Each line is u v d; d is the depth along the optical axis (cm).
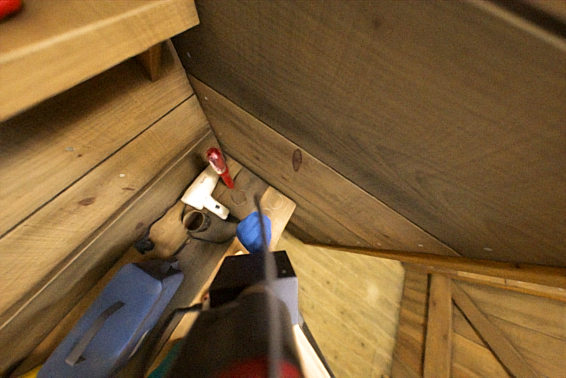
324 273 119.7
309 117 21.7
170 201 45.9
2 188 18.8
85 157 24.3
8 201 19.8
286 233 126.1
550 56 8.6
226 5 16.5
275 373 6.0
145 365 8.7
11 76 10.3
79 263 30.8
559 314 62.0
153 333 35.9
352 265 125.6
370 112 16.4
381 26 11.3
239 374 6.7
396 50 11.8
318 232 70.2
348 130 19.7
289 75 18.5
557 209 13.6
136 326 28.0
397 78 13.0
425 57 11.2
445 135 14.2
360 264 127.0
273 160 39.2
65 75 12.2
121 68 22.6
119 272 30.2
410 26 10.5
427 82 12.2
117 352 26.3
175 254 42.0
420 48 11.0
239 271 16.8
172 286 35.3
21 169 19.3
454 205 19.2
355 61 13.8
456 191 17.7
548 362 59.0
